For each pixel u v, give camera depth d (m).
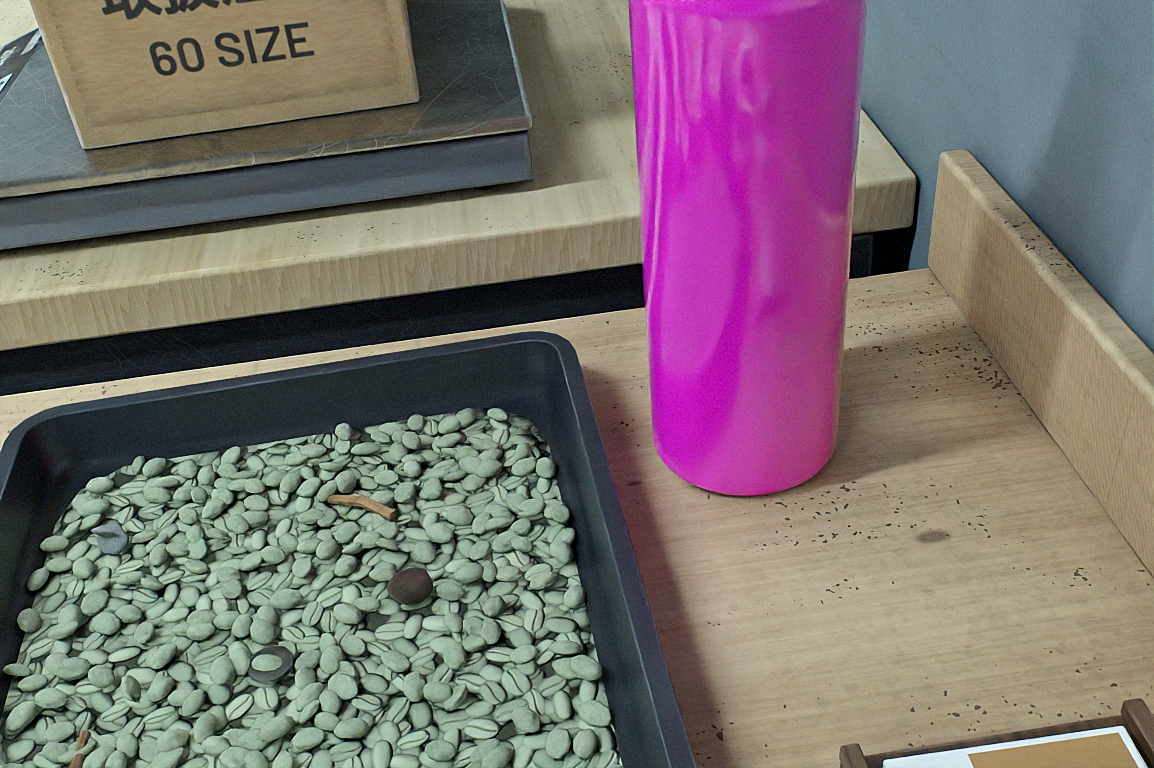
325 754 0.363
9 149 0.597
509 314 0.614
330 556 0.430
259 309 0.587
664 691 0.343
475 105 0.593
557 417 0.480
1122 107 0.401
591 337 0.535
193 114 0.586
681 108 0.355
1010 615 0.388
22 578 0.431
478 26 0.683
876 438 0.464
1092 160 0.425
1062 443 0.445
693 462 0.438
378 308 0.602
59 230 0.588
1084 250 0.440
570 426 0.458
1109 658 0.371
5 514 0.437
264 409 0.488
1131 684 0.362
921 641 0.382
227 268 0.573
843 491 0.441
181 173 0.573
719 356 0.403
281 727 0.366
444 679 0.382
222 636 0.405
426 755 0.359
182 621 0.412
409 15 0.707
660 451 0.454
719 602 0.402
